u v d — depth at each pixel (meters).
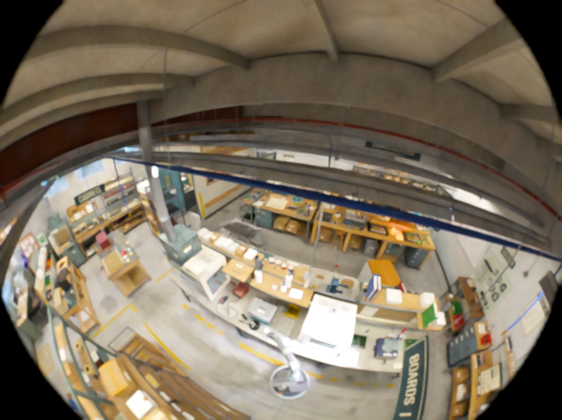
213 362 1.779
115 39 0.183
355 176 0.947
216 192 6.009
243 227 4.217
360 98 0.741
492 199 0.794
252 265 2.360
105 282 2.498
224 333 2.342
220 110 3.001
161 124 1.951
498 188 1.435
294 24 0.445
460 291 1.780
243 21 0.412
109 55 0.287
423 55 0.383
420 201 0.777
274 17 0.394
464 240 2.553
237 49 0.699
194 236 2.173
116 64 0.399
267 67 0.863
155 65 0.641
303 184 1.022
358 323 1.819
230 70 0.962
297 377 1.115
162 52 0.514
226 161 1.312
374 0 0.190
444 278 2.947
